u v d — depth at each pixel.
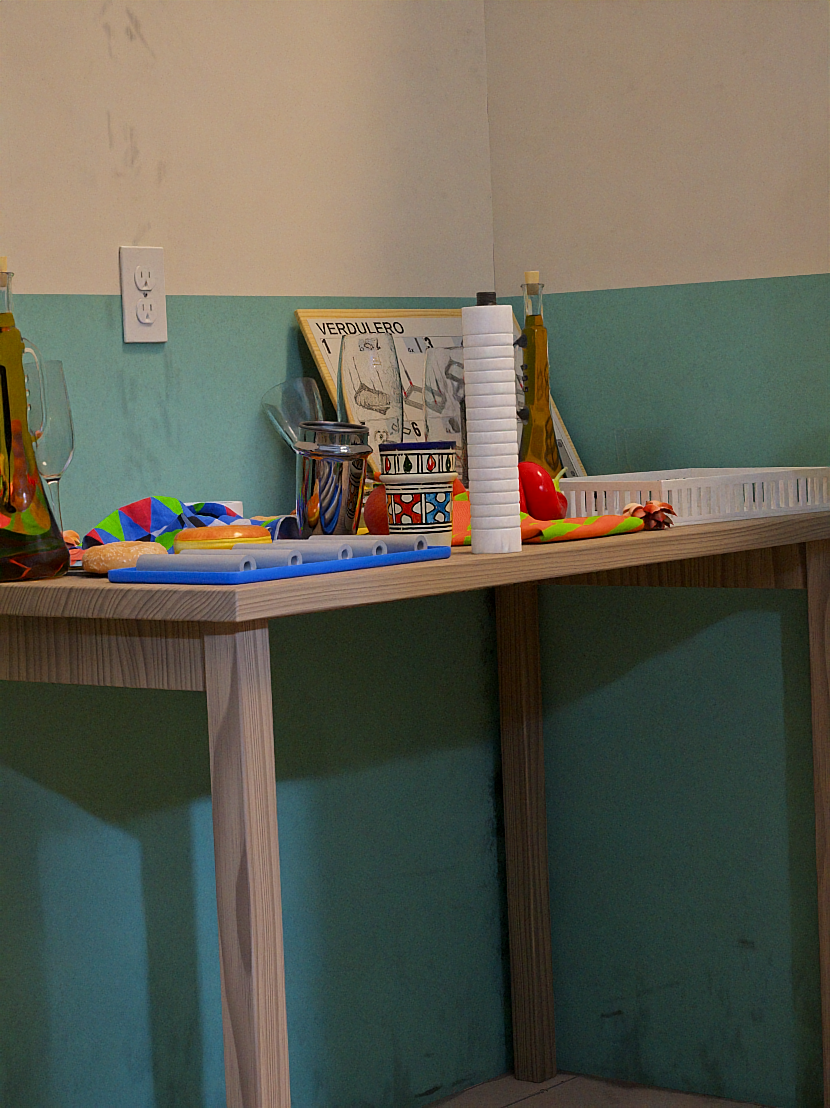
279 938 2.290
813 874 3.235
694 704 3.331
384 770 3.304
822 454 3.180
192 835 3.018
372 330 3.221
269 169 3.120
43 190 2.823
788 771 3.247
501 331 2.530
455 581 2.448
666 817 3.373
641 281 3.334
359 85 3.255
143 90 2.946
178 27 2.991
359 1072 3.267
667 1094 3.375
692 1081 3.379
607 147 3.352
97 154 2.888
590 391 3.399
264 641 2.272
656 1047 3.412
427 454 2.584
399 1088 3.332
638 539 2.701
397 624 3.323
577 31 3.368
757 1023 3.306
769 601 3.246
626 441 3.368
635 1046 3.434
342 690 3.236
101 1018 2.901
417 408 3.204
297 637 3.166
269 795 2.278
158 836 2.973
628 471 3.370
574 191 3.391
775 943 3.279
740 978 3.318
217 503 2.973
